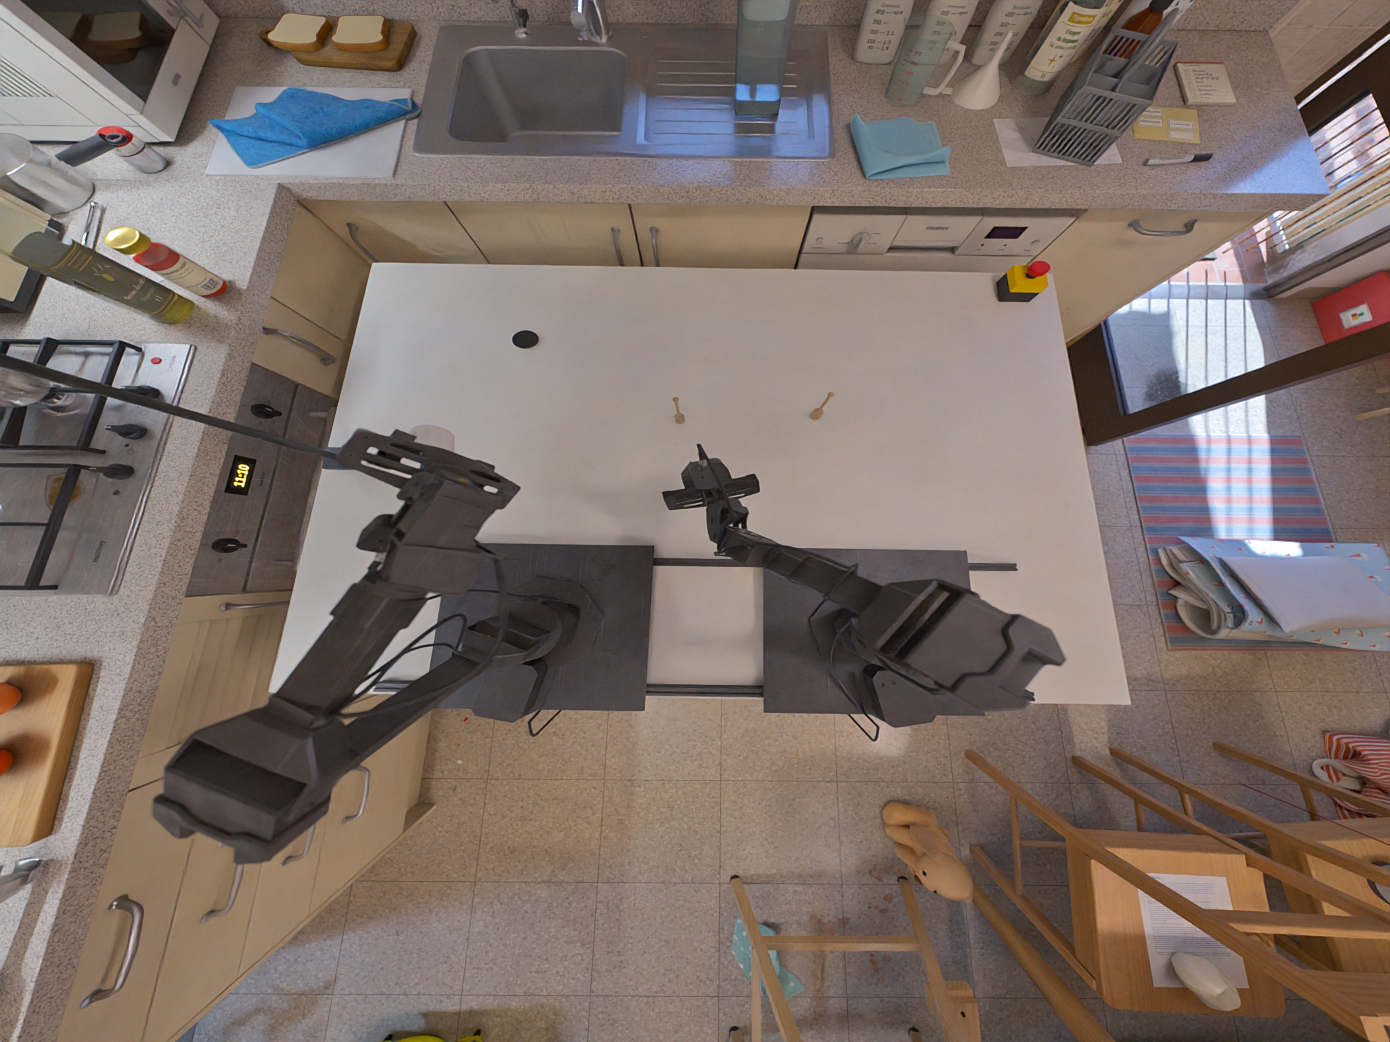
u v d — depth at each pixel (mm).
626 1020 1227
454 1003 1234
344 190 808
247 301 741
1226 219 891
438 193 813
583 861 1316
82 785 565
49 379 442
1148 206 828
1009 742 1398
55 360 701
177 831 278
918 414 829
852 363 853
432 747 1385
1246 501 1583
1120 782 1228
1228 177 804
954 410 831
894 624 335
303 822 286
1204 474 1605
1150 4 733
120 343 679
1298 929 719
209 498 689
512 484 439
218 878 744
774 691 689
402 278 892
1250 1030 1230
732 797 1357
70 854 547
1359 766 1317
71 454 662
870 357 856
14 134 717
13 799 545
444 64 854
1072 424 826
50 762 555
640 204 867
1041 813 1070
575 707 682
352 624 288
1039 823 1345
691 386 840
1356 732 1410
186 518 659
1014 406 834
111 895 610
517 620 630
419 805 1338
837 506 786
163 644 634
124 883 623
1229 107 844
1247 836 1160
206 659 726
